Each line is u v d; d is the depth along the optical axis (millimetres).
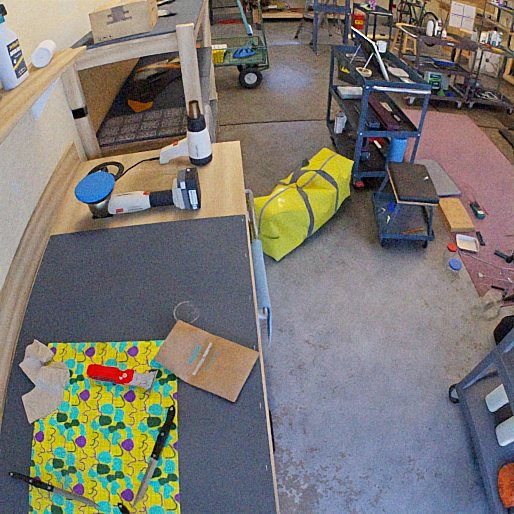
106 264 995
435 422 1409
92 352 806
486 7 4697
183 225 1087
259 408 719
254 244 1300
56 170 1174
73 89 1233
